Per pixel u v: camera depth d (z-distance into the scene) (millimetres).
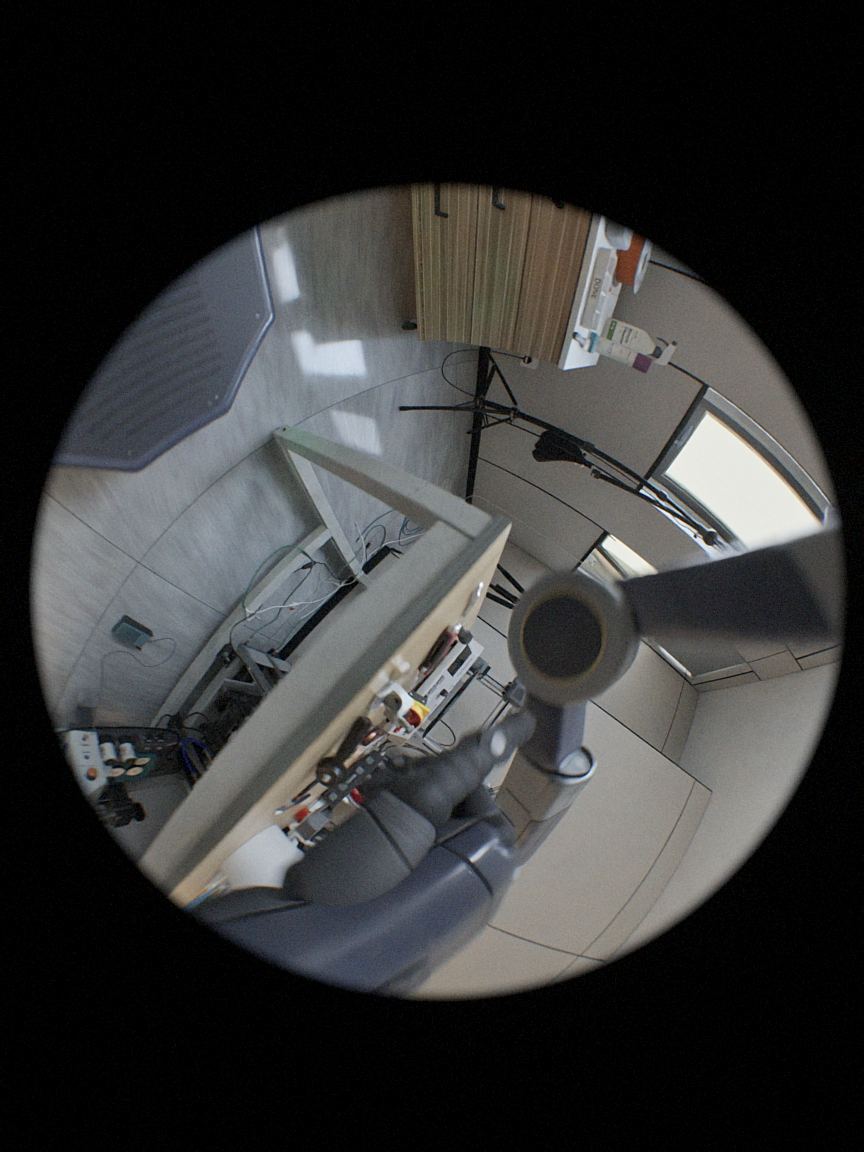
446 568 280
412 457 1117
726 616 66
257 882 150
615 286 234
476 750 73
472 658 623
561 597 139
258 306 158
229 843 142
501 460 1404
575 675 122
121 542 283
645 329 364
